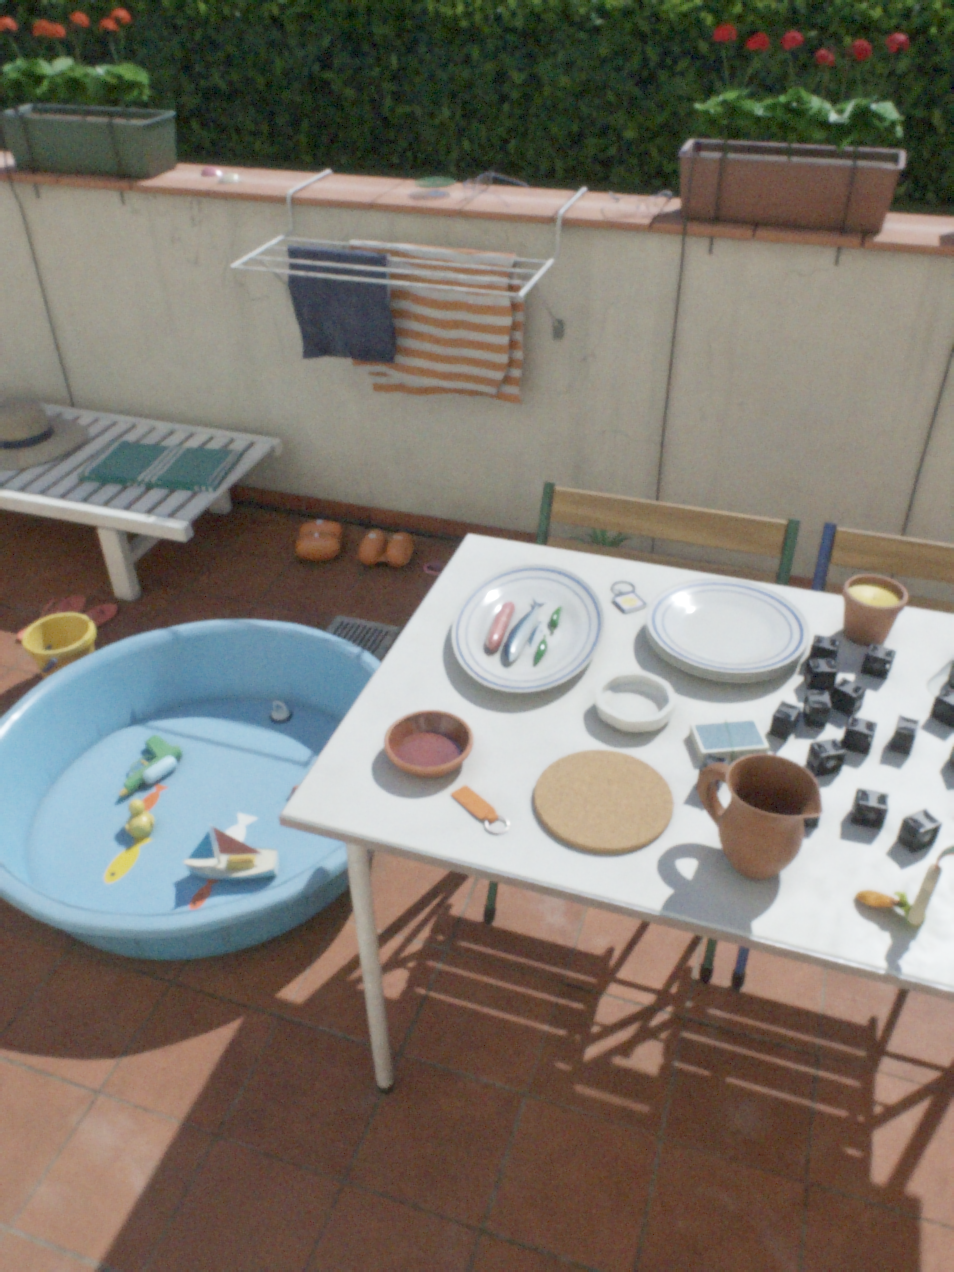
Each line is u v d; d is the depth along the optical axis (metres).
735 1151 1.738
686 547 3.062
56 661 2.633
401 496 3.298
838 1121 1.776
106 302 3.243
